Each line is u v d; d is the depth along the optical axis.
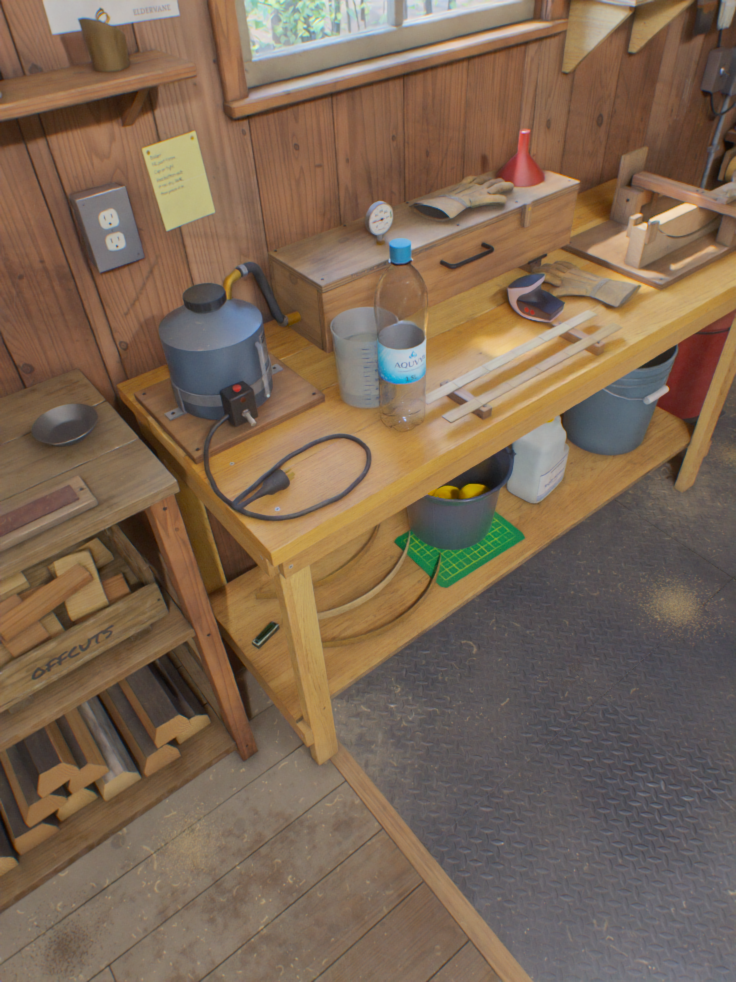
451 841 1.571
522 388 1.355
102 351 1.375
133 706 1.625
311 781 1.684
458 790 1.652
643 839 1.556
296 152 1.405
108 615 1.244
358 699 1.834
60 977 1.418
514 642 1.938
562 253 1.755
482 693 1.831
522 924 1.448
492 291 1.633
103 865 1.568
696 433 2.170
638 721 1.755
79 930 1.476
